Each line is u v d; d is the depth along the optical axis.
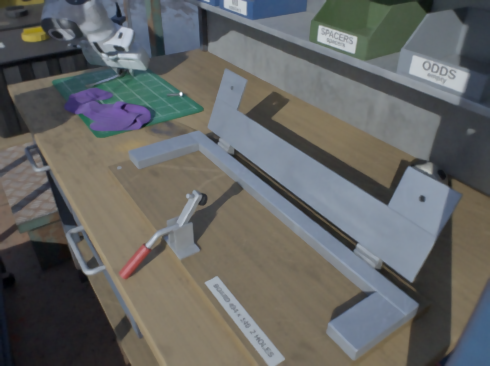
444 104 0.840
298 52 1.151
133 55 1.214
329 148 0.972
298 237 0.691
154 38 1.863
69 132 1.028
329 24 0.864
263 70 1.312
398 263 0.580
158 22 1.835
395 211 0.586
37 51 2.057
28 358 1.454
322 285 0.607
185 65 1.436
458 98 0.626
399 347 0.545
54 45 2.137
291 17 1.020
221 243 0.678
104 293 1.420
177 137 0.930
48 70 2.099
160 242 0.706
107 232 0.726
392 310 0.545
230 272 0.626
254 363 0.511
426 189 0.552
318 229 0.675
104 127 1.031
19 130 2.152
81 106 1.133
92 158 0.928
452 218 0.763
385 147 0.976
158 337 0.556
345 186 0.649
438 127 0.868
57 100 1.185
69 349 1.486
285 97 1.217
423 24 0.683
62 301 1.662
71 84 1.276
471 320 0.293
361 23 0.917
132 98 1.193
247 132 0.831
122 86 1.266
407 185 0.572
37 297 1.677
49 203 1.699
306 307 0.575
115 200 0.802
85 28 1.104
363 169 0.898
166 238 0.682
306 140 1.003
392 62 0.751
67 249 1.811
